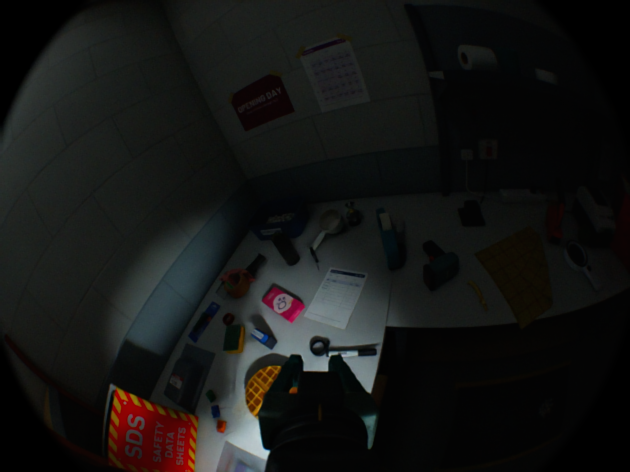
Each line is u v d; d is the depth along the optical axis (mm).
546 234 427
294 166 1018
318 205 1108
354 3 388
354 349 500
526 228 495
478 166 665
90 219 426
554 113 290
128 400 254
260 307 725
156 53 510
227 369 561
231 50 628
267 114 845
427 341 992
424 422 748
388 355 1184
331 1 400
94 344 371
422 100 599
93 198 432
